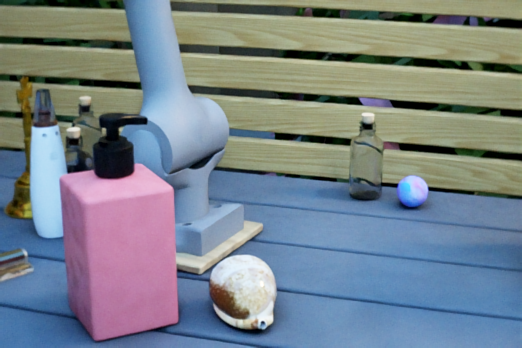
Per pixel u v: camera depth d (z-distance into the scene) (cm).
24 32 135.3
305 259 94.0
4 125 141.3
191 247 92.6
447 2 116.3
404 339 77.7
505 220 104.4
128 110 134.2
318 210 108.2
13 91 138.9
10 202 107.0
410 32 118.9
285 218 105.0
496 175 121.3
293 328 79.7
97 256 74.6
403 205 109.2
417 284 88.2
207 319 81.3
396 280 89.1
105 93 134.4
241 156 131.2
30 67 136.7
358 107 124.4
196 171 93.5
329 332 79.0
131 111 134.1
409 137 123.2
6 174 120.1
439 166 123.2
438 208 108.2
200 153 94.0
